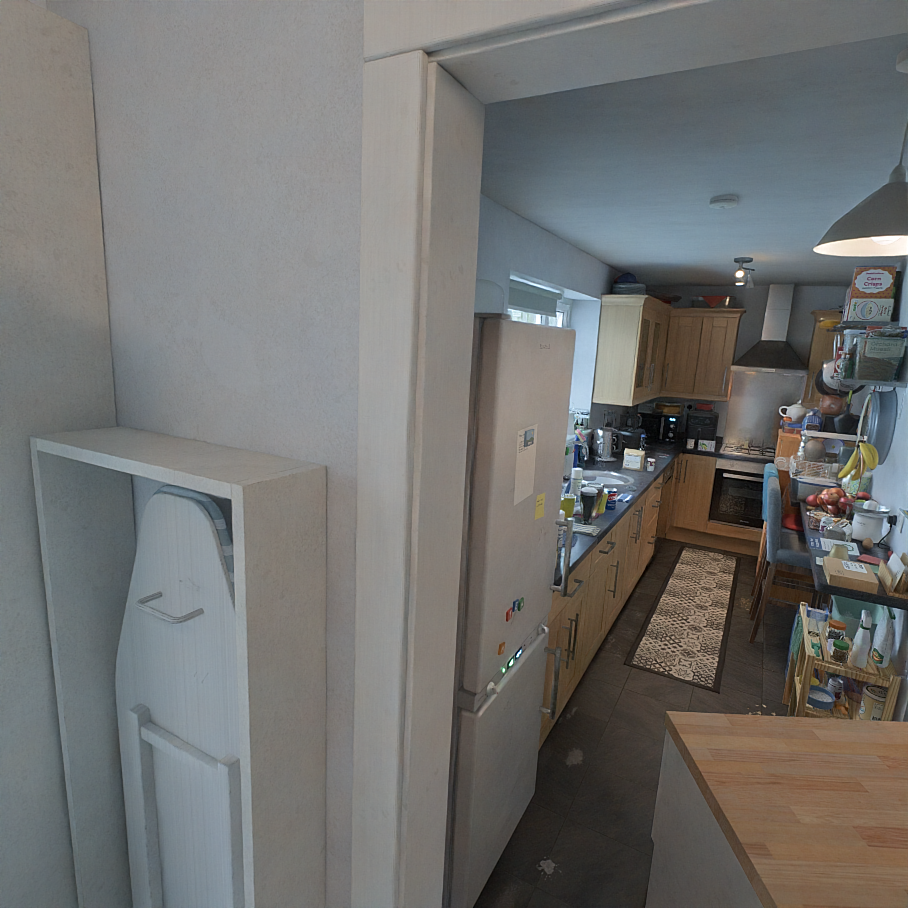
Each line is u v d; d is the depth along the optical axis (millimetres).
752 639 3575
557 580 2167
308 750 665
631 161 1957
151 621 743
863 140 1668
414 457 567
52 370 722
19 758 753
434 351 558
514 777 1925
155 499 697
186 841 785
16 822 761
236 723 687
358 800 664
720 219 2737
